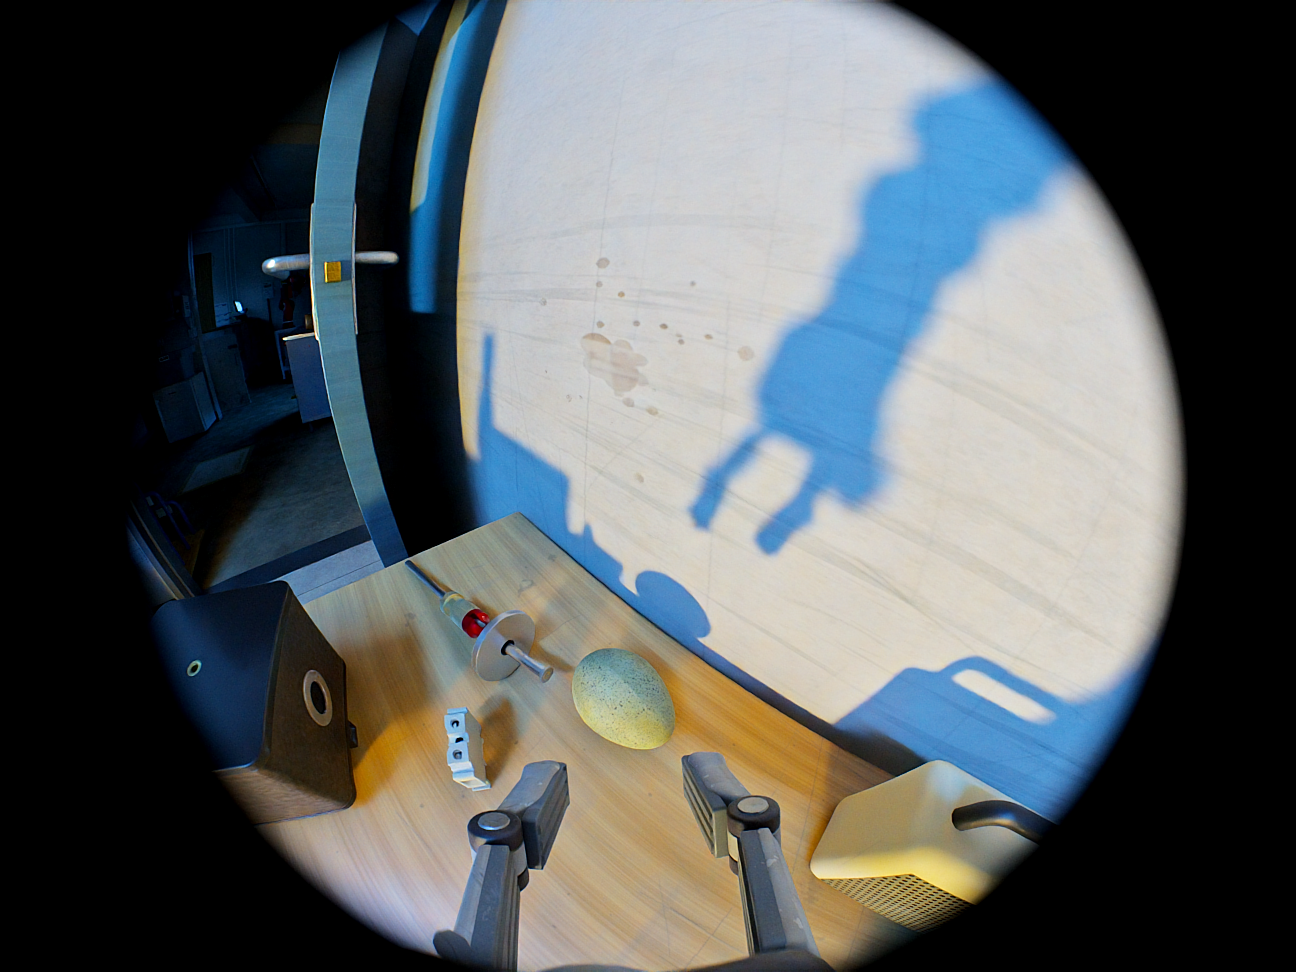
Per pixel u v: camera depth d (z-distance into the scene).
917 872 0.050
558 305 0.250
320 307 0.189
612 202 0.184
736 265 0.153
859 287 0.120
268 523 0.923
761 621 0.217
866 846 0.080
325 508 1.137
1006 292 0.078
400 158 0.478
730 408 0.185
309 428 1.676
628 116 0.148
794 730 0.194
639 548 0.278
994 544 0.108
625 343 0.219
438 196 0.358
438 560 0.282
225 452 1.199
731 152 0.126
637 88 0.134
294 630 0.105
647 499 0.253
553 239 0.230
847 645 0.177
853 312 0.126
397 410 0.941
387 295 0.734
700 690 0.222
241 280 2.284
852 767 0.164
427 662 0.191
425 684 0.176
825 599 0.180
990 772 0.112
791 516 0.181
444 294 0.410
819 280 0.130
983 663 0.118
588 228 0.204
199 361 1.160
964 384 0.103
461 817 0.110
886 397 0.129
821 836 0.121
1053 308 0.065
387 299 0.742
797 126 0.101
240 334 2.134
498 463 0.420
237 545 0.751
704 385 0.191
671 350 0.198
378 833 0.081
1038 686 0.092
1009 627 0.106
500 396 0.362
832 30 0.060
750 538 0.204
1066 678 0.080
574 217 0.209
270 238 2.375
